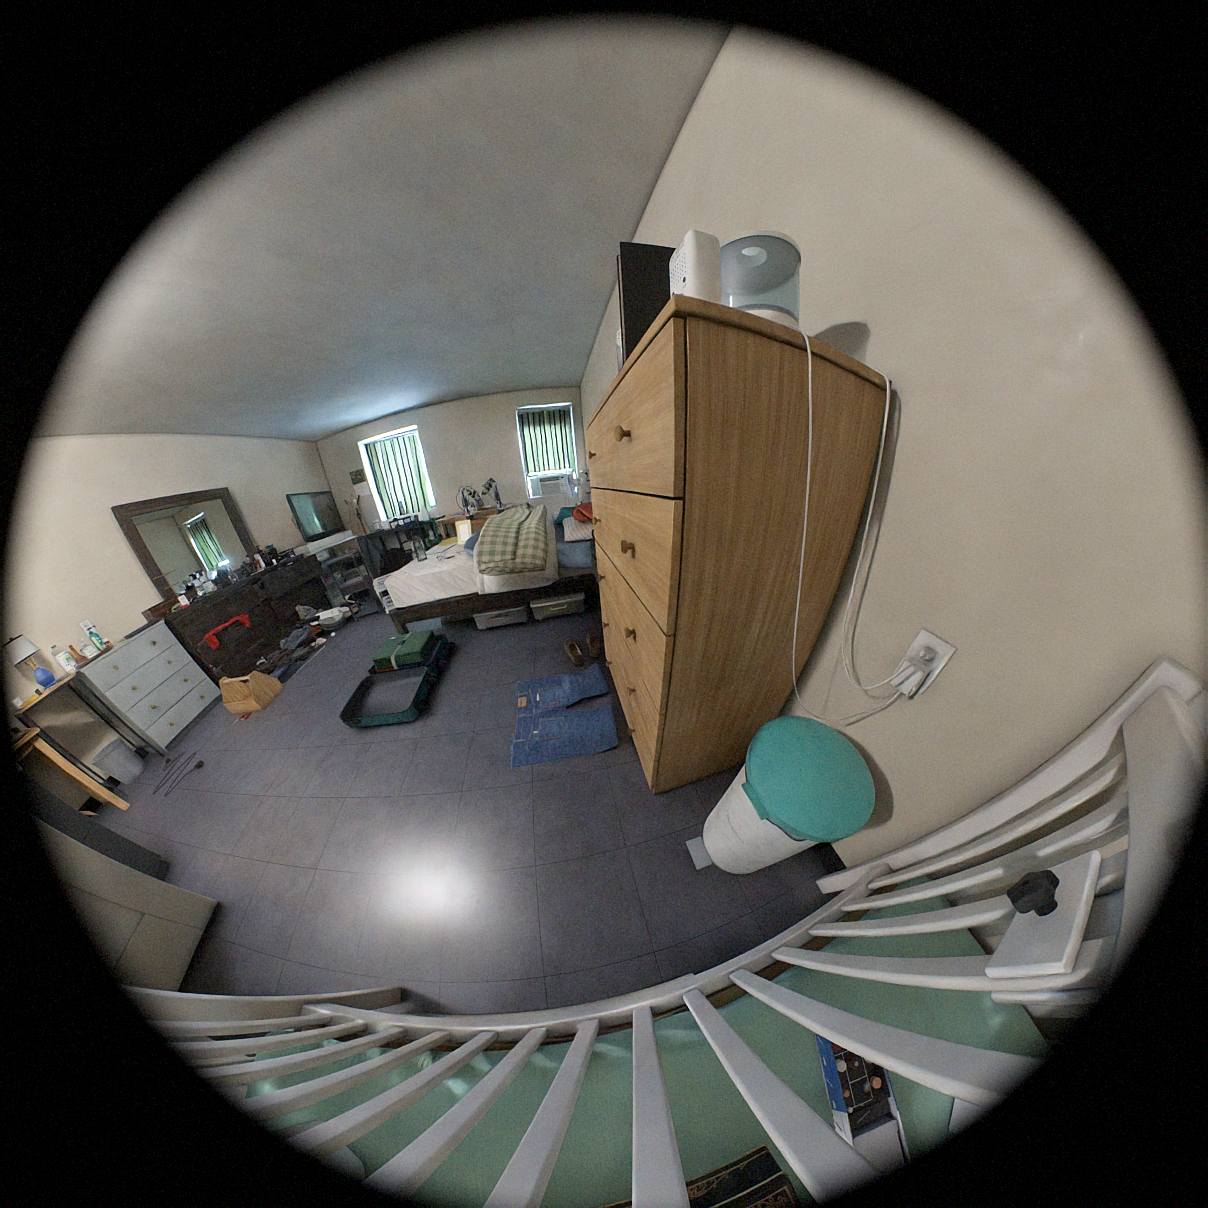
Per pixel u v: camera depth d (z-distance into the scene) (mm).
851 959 132
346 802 709
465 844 661
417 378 1953
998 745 190
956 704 261
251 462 1505
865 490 357
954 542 245
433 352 1586
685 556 352
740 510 331
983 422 155
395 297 830
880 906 206
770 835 362
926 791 297
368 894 465
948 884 131
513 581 1507
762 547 374
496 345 1755
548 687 1311
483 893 540
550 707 1173
